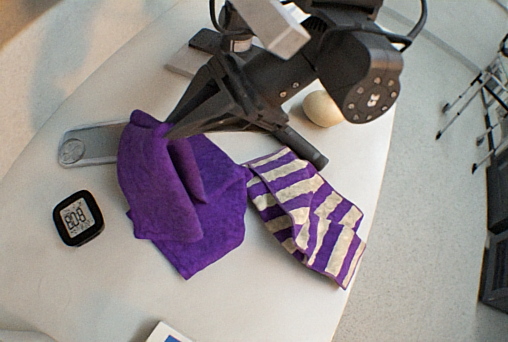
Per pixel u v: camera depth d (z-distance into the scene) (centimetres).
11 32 28.9
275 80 26.5
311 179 48.3
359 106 21.8
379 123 58.9
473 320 122.8
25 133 42.3
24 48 33.3
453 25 232.8
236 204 41.9
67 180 42.3
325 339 37.0
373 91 20.7
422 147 178.8
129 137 33.2
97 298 34.8
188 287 38.2
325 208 46.5
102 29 49.7
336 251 40.4
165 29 63.3
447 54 260.6
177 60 56.1
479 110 221.9
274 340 36.2
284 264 42.0
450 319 122.7
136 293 36.4
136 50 58.5
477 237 151.7
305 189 43.1
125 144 34.0
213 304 37.6
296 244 37.8
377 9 22.7
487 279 128.1
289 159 47.9
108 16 49.0
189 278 37.9
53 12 35.1
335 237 41.9
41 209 39.0
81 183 42.5
